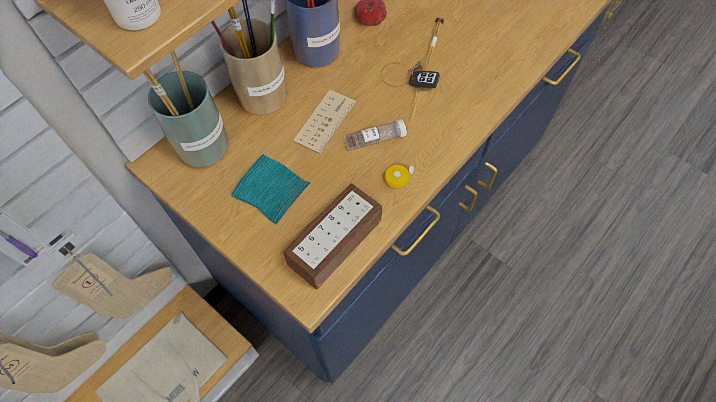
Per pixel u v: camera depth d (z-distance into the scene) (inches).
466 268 73.78
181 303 61.25
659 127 84.39
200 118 37.06
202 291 66.70
